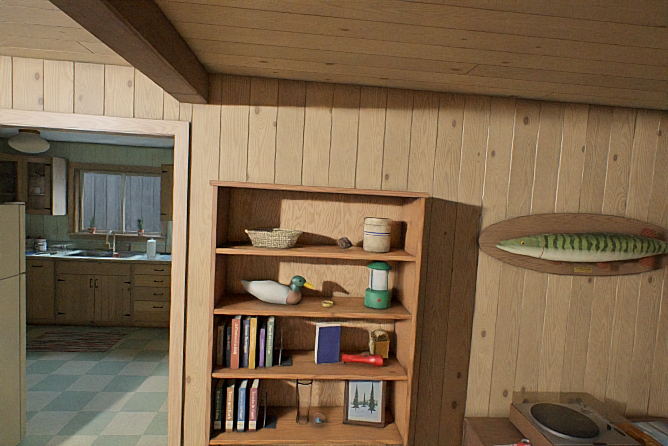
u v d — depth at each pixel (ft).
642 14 3.453
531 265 6.494
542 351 6.718
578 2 3.312
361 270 6.221
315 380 6.299
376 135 6.174
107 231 17.625
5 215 7.728
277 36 4.374
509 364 6.684
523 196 6.467
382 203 6.164
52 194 16.010
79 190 17.367
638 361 6.895
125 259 15.470
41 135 15.118
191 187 5.989
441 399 6.637
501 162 6.387
